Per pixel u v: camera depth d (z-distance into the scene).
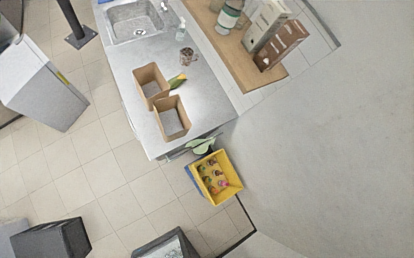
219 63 0.939
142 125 0.834
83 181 1.366
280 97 0.683
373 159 0.407
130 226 1.424
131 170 1.559
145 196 1.547
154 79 0.897
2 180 0.998
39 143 1.257
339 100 0.451
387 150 0.354
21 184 1.089
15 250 0.673
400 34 0.216
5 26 0.993
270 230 1.425
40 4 1.454
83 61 1.590
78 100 1.305
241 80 0.491
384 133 0.350
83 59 1.594
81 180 1.360
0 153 1.039
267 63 0.482
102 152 1.496
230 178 1.474
